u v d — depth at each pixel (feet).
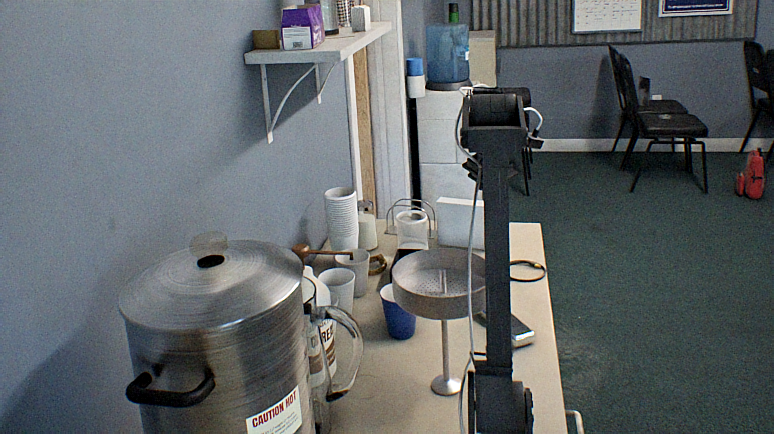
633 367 8.242
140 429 2.880
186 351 2.028
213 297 2.100
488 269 2.664
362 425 3.428
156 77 3.048
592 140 17.141
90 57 2.566
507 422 2.636
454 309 3.272
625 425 7.247
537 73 17.047
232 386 2.081
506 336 2.671
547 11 16.569
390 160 10.292
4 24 2.128
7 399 2.121
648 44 16.295
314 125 5.539
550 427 3.327
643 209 13.194
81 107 2.508
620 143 17.007
